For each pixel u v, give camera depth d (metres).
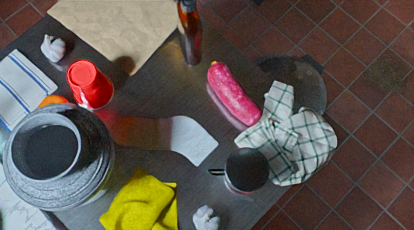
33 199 0.728
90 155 0.741
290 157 0.908
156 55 1.000
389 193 1.788
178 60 0.996
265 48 2.000
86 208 0.890
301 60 1.476
